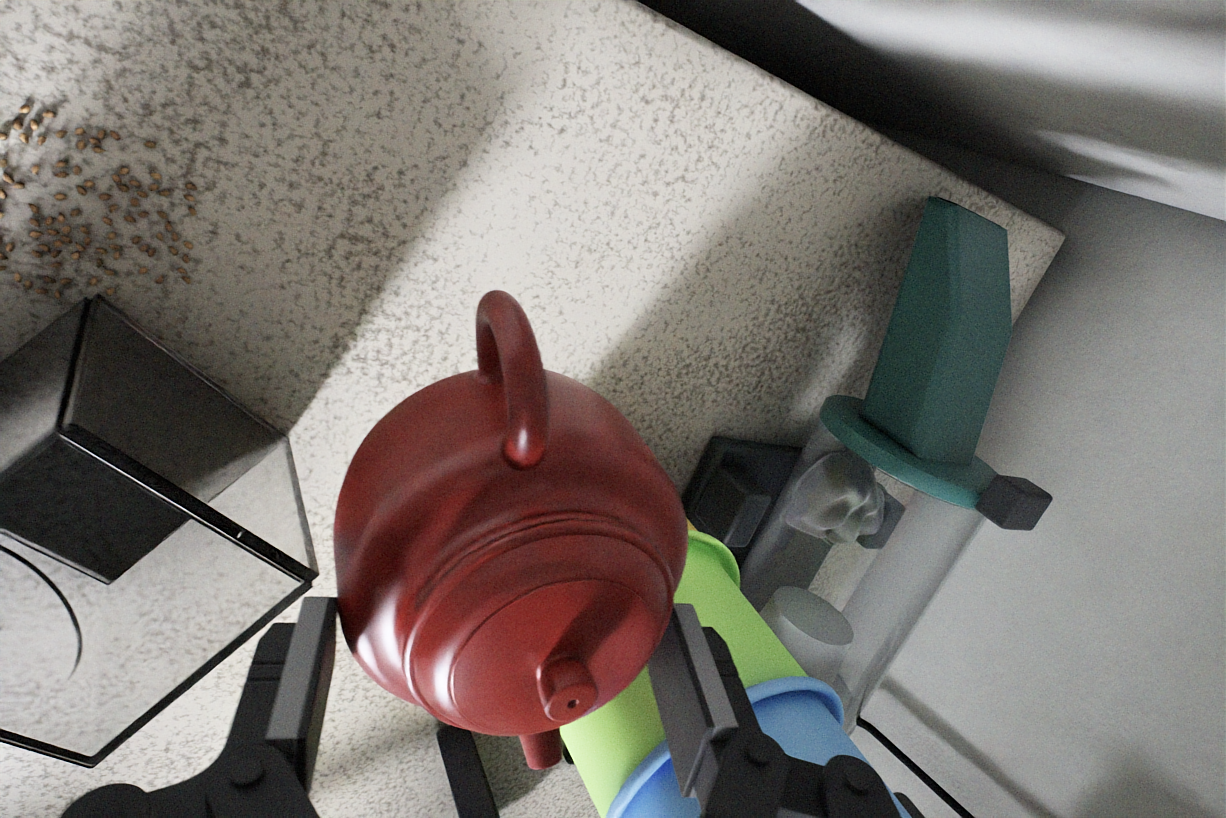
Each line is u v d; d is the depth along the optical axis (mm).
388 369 271
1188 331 385
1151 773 373
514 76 242
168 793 119
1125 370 406
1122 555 396
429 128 237
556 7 237
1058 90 263
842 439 324
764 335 351
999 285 333
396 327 264
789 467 389
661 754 212
